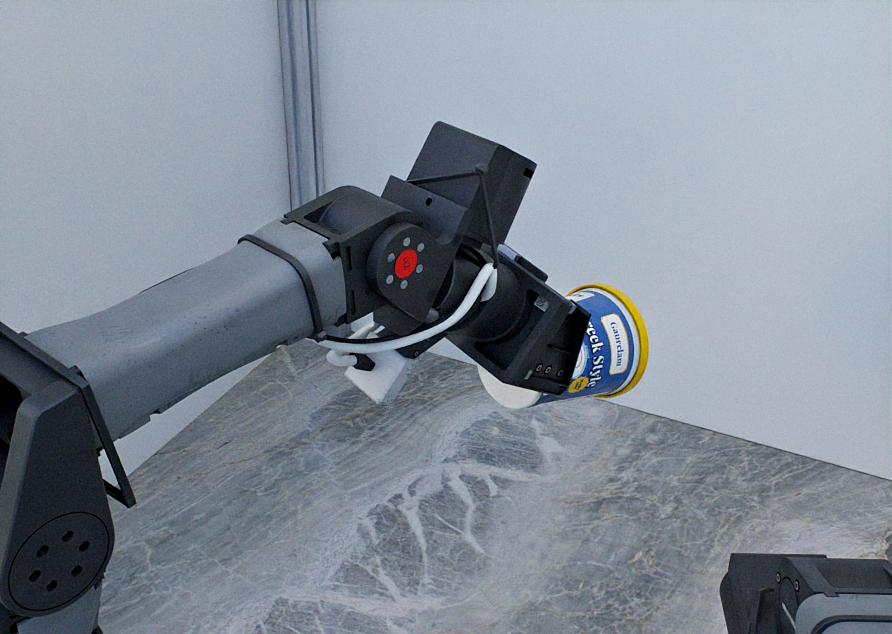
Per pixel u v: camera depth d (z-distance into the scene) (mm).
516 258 941
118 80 1216
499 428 1455
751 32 1229
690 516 1328
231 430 1450
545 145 1382
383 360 862
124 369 661
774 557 786
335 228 768
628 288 1417
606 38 1296
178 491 1358
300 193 1533
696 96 1281
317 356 1580
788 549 1288
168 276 1357
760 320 1363
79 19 1153
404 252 765
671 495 1356
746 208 1312
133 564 1264
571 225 1413
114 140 1231
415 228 765
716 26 1241
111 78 1207
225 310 700
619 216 1381
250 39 1390
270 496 1351
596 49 1306
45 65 1129
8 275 1148
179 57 1289
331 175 1531
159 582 1242
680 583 1244
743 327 1376
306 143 1488
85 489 652
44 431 620
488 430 1451
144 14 1228
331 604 1216
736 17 1229
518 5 1322
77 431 634
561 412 1482
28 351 652
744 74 1250
